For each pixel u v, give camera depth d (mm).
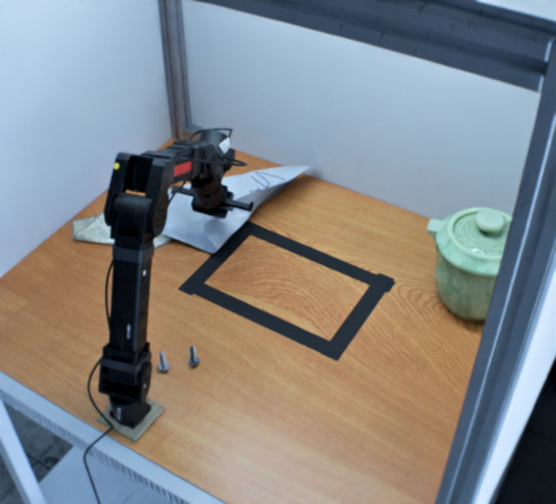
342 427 1325
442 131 1585
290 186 1831
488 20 529
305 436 1313
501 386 725
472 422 780
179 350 1459
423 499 1217
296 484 1243
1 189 1523
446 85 1515
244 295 1565
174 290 1578
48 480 1995
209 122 1940
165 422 1336
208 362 1436
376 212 1757
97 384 1398
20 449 1798
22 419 2422
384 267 1622
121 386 1299
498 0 1350
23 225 1618
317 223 1730
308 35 1622
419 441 1301
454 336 1477
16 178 1550
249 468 1266
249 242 1685
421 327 1495
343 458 1279
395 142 1667
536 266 621
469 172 1608
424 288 1574
